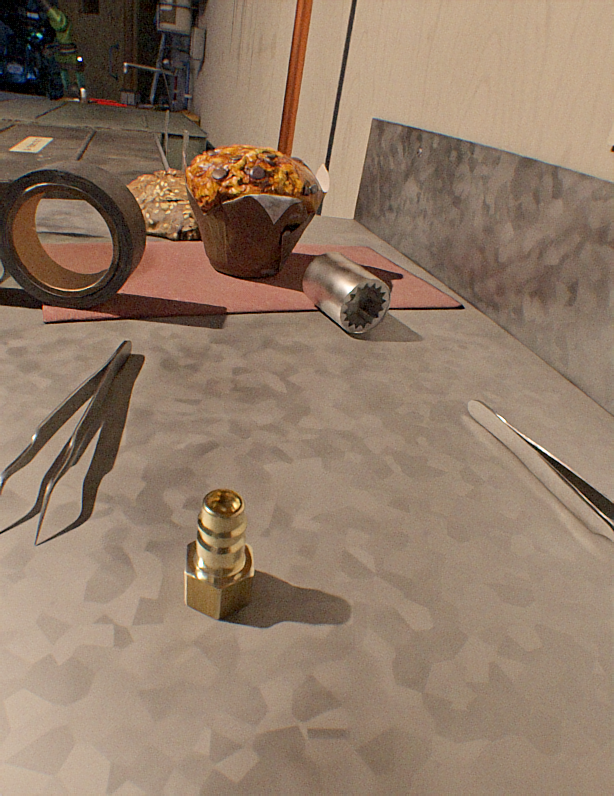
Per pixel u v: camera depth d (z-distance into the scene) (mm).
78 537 143
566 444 231
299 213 315
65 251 336
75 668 111
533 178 308
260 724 107
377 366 266
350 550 157
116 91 3077
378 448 205
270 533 158
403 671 124
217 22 1432
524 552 167
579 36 272
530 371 294
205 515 117
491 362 295
